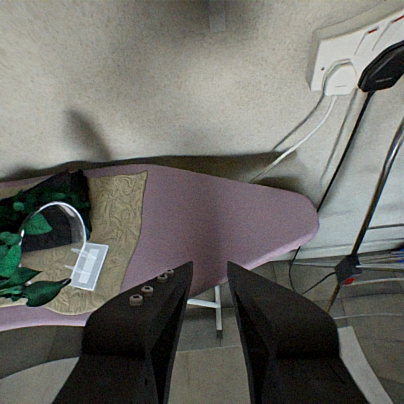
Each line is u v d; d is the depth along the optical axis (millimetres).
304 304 77
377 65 340
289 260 1255
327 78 357
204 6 318
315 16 332
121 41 353
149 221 472
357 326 1041
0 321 409
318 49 334
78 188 516
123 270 425
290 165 622
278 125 508
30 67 384
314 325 65
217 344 1101
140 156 579
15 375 364
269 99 454
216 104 461
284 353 62
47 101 436
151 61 385
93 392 55
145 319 69
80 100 441
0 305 422
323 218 889
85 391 55
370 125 506
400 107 468
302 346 63
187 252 426
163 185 515
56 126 490
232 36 354
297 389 55
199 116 484
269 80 420
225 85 427
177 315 110
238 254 410
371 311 1063
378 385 296
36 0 324
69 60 374
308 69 388
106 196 520
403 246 1162
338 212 852
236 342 1094
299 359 62
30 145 531
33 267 455
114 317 69
